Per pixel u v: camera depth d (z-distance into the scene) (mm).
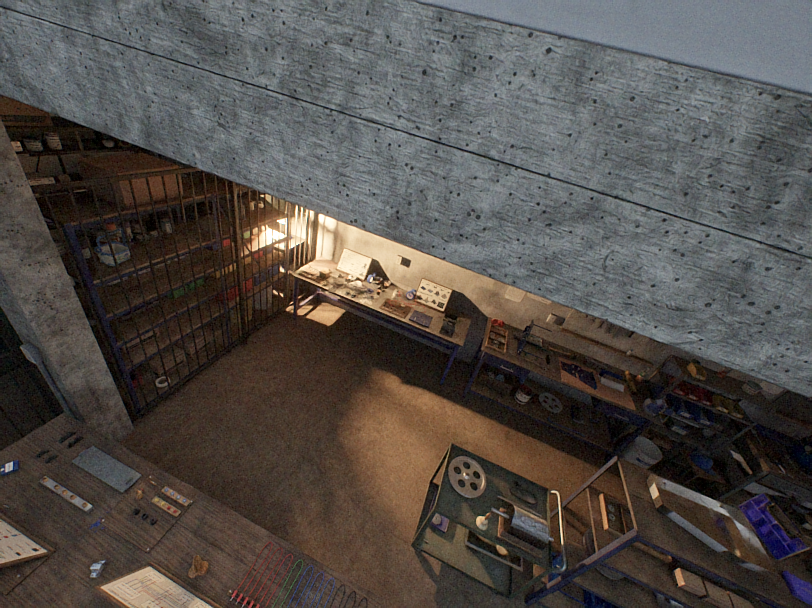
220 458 2797
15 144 2984
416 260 4146
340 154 725
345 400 3602
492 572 2472
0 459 1809
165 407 3053
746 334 618
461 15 538
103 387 2387
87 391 2285
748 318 605
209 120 799
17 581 1449
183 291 3041
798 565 1769
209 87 757
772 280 565
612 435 4131
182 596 1487
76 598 1457
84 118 939
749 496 3589
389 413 3598
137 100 844
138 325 2624
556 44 515
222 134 805
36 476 1785
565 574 2130
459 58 567
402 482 2999
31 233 1684
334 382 3774
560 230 644
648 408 3345
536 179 615
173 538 1706
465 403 3987
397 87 622
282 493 2687
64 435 1983
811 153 476
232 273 3519
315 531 2522
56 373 2078
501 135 600
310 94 684
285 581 1671
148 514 1757
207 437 2917
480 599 2415
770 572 1636
